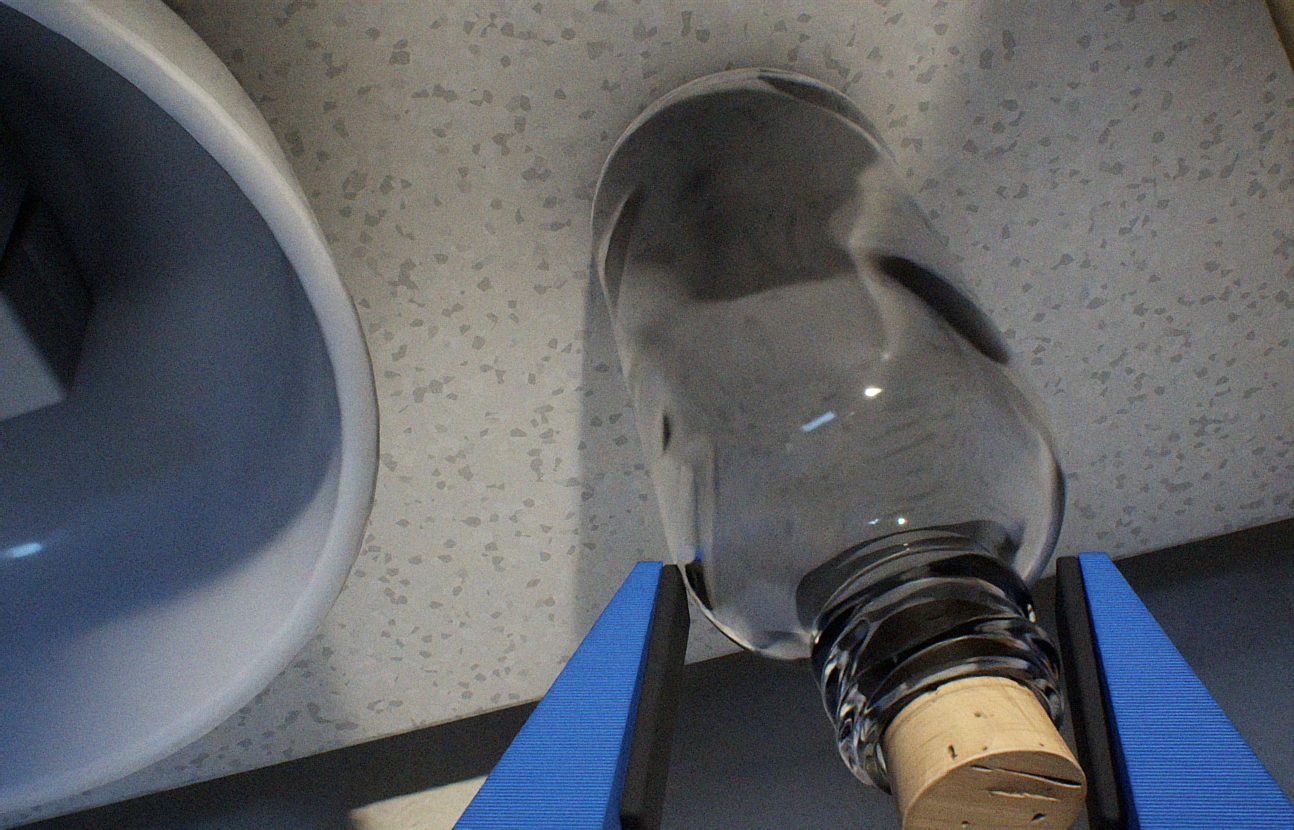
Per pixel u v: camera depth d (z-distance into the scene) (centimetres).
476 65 18.3
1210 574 27.4
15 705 17.9
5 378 16.6
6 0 12.0
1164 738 11.6
